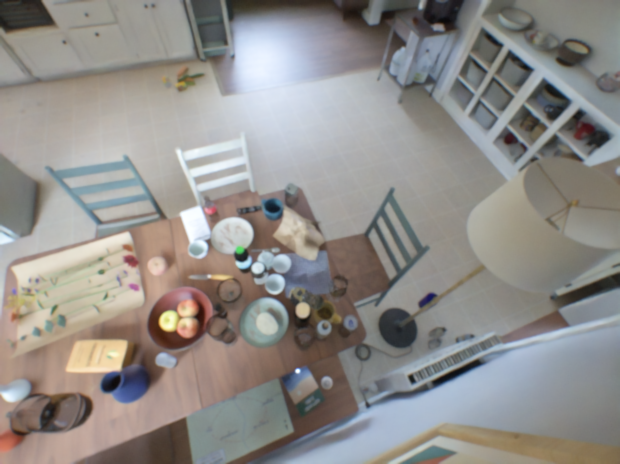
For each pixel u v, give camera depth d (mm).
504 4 2545
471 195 2660
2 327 1185
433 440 578
